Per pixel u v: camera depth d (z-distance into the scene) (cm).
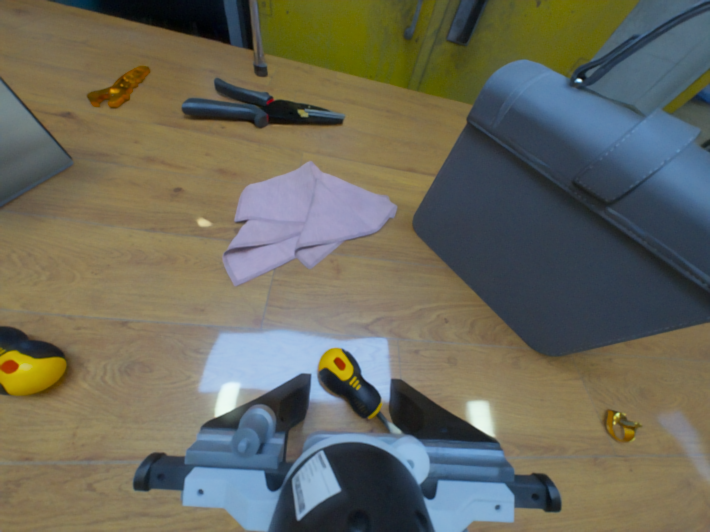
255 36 45.2
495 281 27.9
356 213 32.4
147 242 25.9
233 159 35.5
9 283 21.3
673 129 15.5
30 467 15.9
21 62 37.7
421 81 70.0
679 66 105.5
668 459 24.6
